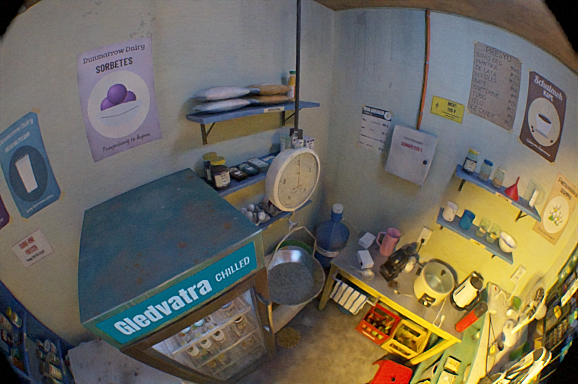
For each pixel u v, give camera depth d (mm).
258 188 1186
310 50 997
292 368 1196
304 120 1223
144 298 302
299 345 1379
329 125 1425
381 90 1029
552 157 314
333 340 1403
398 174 1078
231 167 920
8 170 186
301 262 912
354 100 1194
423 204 1092
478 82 570
